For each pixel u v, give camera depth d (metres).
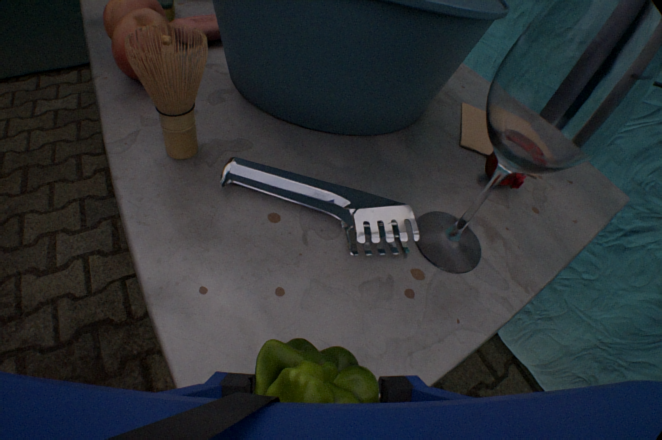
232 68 0.354
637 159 0.607
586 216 0.373
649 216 0.613
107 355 0.849
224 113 0.350
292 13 0.244
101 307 0.928
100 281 0.978
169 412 0.058
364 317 0.234
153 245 0.234
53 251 1.001
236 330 0.209
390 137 0.381
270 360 0.101
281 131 0.348
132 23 0.309
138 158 0.285
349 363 0.111
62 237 1.039
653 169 0.583
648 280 0.653
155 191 0.266
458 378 1.017
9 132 1.283
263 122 0.352
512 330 1.044
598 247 0.729
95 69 0.363
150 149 0.295
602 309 0.761
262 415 0.061
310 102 0.323
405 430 0.055
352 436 0.053
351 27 0.244
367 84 0.298
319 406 0.067
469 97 0.507
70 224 1.076
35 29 1.405
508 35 0.757
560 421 0.054
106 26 0.355
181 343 0.196
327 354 0.114
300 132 0.353
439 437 0.052
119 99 0.334
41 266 0.957
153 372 0.853
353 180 0.321
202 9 0.537
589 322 0.812
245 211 0.272
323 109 0.328
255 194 0.285
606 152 0.662
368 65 0.277
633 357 0.724
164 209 0.256
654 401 0.057
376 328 0.230
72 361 0.814
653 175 0.587
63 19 1.456
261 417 0.060
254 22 0.268
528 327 0.982
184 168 0.288
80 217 1.105
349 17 0.236
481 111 0.475
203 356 0.194
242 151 0.316
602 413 0.055
